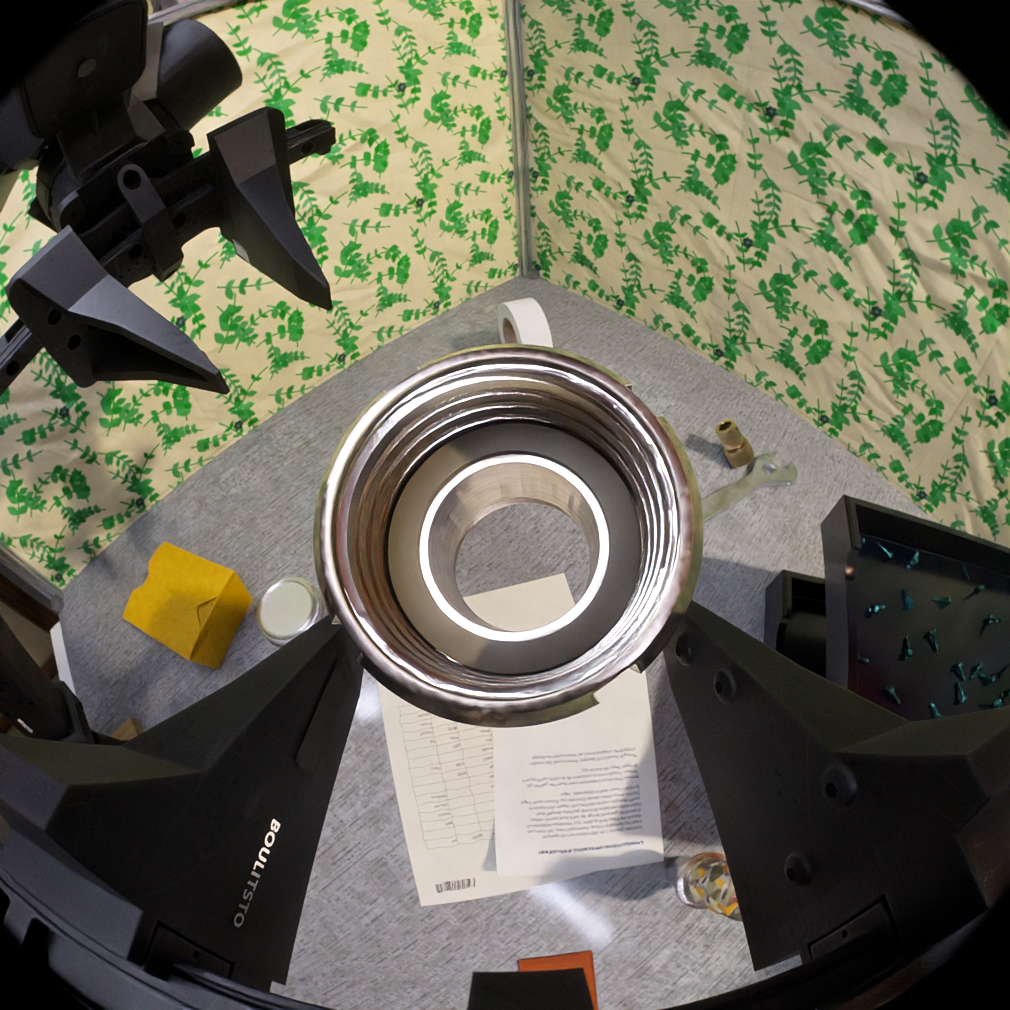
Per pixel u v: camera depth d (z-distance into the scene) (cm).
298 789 6.5
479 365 8.8
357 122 45.9
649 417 7.8
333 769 7.8
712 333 64.7
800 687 5.6
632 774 36.9
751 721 6.1
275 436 64.9
